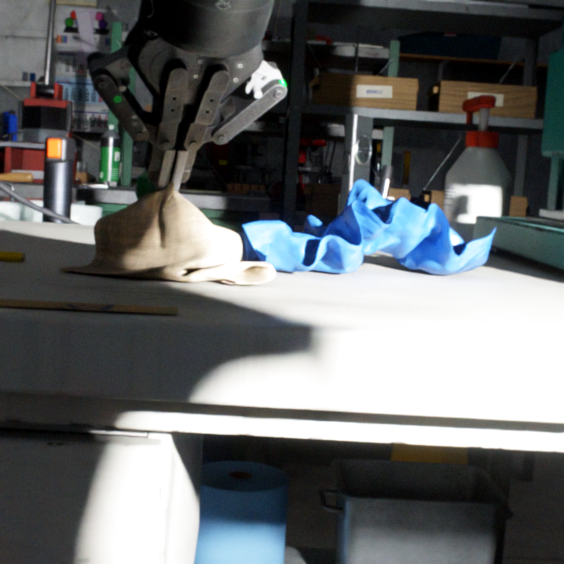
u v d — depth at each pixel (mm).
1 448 500
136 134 604
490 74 6511
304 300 564
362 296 600
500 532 1855
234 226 2786
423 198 3079
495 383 465
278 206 3398
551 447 511
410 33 6465
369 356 462
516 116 2966
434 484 1742
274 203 3396
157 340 459
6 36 6357
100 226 652
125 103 584
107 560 509
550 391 467
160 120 599
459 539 1555
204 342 460
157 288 578
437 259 744
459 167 1211
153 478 504
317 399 464
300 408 466
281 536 1652
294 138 2922
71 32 6347
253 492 1594
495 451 1835
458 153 6570
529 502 2859
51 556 508
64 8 6326
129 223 647
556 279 799
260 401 464
